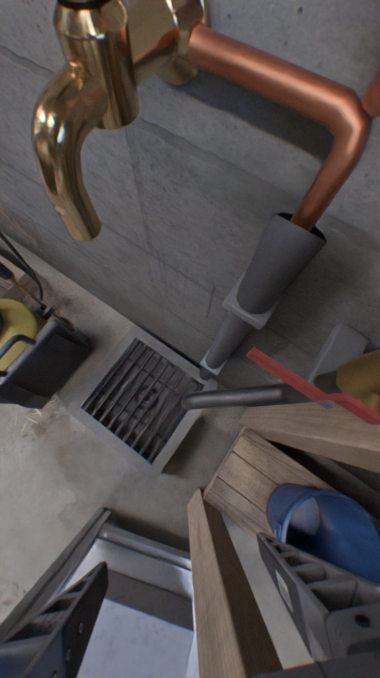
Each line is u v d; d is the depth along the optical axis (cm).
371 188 15.2
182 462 86.8
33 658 8.7
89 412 83.3
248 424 75.9
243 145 17.7
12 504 83.2
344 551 59.0
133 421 88.2
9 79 26.8
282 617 74.7
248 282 23.7
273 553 13.4
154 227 33.6
